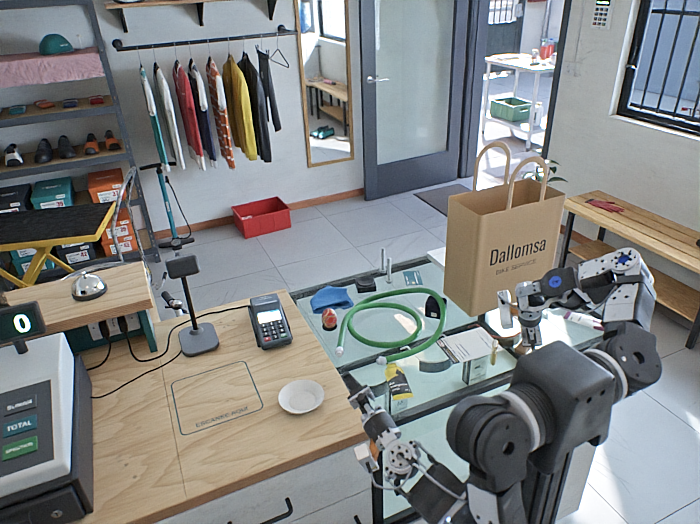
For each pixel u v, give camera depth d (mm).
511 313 1200
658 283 2951
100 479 1052
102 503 1004
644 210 3092
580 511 1925
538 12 8765
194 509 1024
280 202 4195
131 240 3587
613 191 3333
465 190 4607
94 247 3613
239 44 3652
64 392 1047
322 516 1208
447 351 1348
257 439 1124
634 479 2031
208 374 1311
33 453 934
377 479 1232
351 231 4014
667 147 2925
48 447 944
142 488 1029
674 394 2408
